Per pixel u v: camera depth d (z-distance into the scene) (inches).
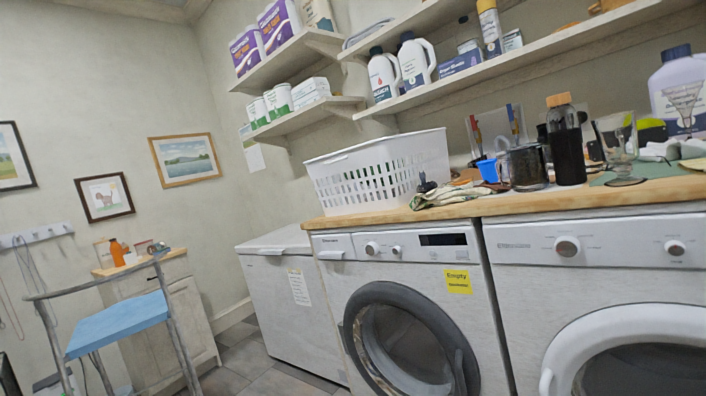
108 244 80.62
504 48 45.96
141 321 57.07
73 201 84.60
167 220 101.53
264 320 80.21
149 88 102.34
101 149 90.70
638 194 23.05
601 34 41.88
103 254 79.83
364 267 44.10
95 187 88.12
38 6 83.97
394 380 46.94
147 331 74.34
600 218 25.34
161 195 101.12
